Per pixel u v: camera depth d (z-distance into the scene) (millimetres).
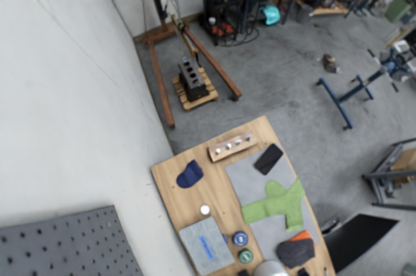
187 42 969
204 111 1719
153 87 1820
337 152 1557
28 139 172
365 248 810
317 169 1526
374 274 1145
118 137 527
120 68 859
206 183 672
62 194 209
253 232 612
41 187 172
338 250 981
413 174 797
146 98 1334
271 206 625
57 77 281
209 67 1857
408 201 1321
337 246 1036
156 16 1753
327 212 1412
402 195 1356
